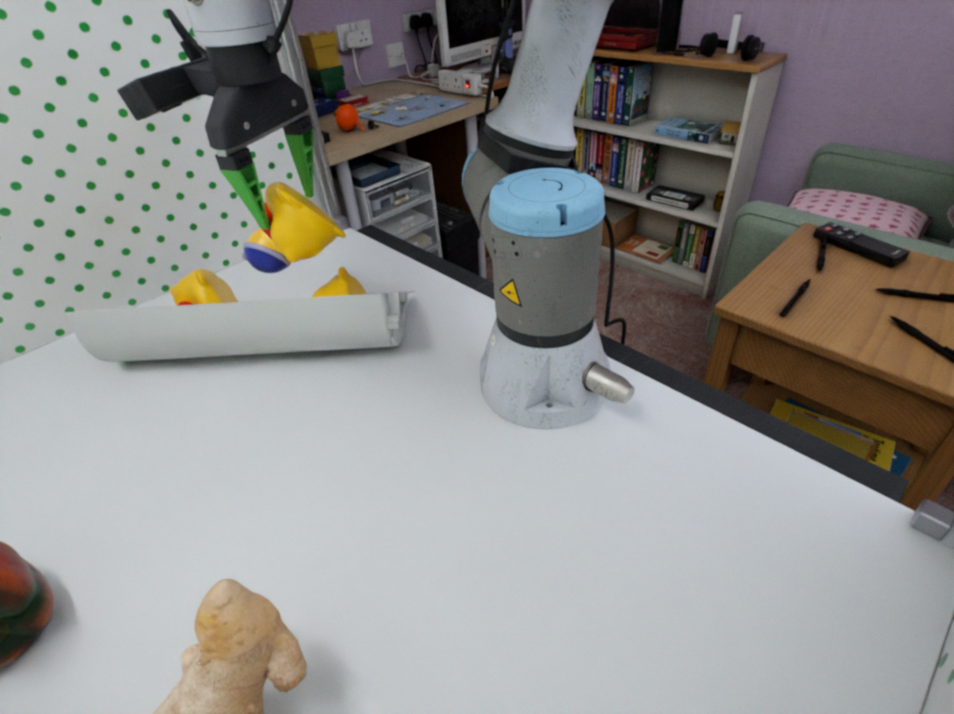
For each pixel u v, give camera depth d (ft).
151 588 1.285
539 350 1.490
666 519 1.335
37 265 2.018
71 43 1.824
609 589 1.207
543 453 1.529
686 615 1.150
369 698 1.067
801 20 5.159
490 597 1.212
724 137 5.765
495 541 1.322
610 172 6.984
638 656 1.093
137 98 1.378
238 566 1.316
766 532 1.288
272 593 1.255
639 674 1.067
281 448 1.614
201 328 1.775
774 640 1.097
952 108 4.677
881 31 4.772
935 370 2.596
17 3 1.691
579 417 1.594
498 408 1.639
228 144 1.393
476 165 1.667
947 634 1.082
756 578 1.202
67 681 1.128
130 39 1.934
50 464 1.627
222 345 1.825
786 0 5.167
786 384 3.127
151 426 1.728
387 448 1.585
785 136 5.756
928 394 2.535
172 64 2.058
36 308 2.072
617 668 1.079
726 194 5.818
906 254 3.333
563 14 1.378
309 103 2.440
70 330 2.188
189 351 1.853
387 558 1.306
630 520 1.341
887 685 1.017
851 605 1.139
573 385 1.535
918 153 5.003
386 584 1.254
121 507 1.481
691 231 6.597
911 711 0.981
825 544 1.252
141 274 2.293
